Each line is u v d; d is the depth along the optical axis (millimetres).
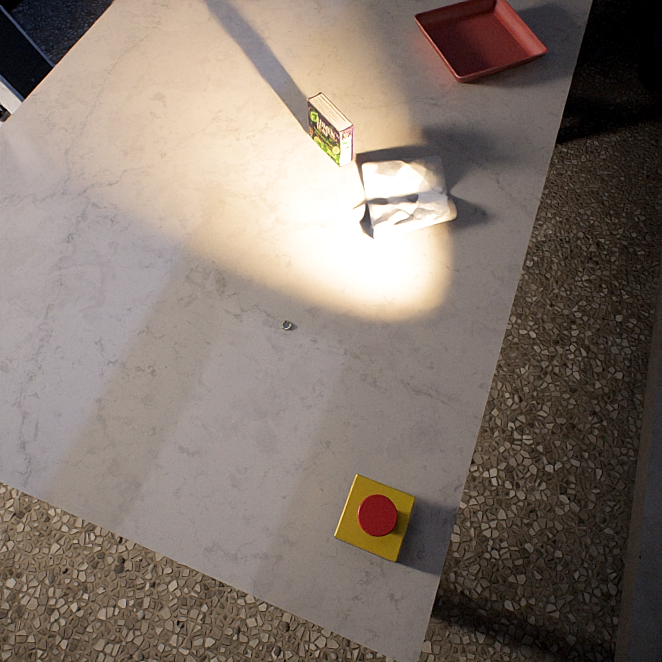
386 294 677
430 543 545
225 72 861
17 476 575
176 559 539
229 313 664
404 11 932
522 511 1238
